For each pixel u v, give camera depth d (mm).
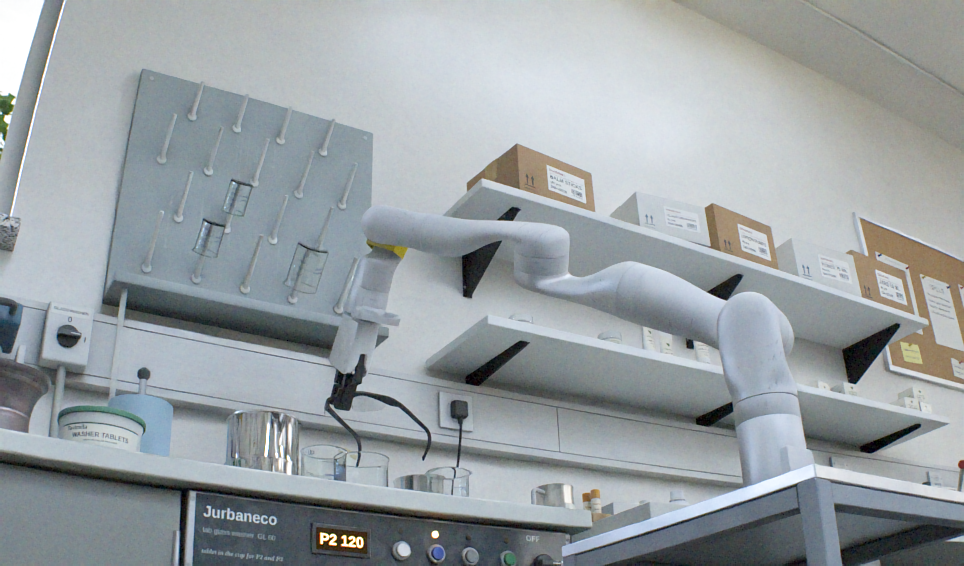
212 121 2225
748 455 1295
